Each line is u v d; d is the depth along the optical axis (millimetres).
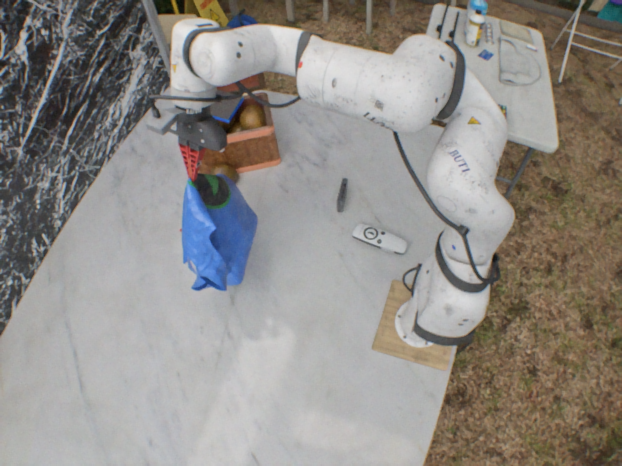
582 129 2255
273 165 1220
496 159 428
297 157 1236
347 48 414
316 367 897
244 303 993
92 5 969
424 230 1069
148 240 1111
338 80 408
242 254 898
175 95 561
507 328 1623
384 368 884
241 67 486
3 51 765
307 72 422
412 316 805
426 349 885
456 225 450
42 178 1021
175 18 1851
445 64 402
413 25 2949
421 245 1046
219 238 830
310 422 829
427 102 382
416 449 776
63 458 780
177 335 955
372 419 823
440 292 535
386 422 817
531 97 1351
